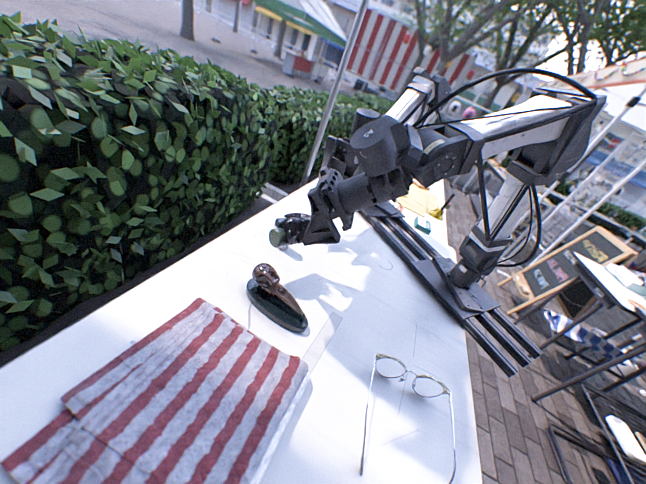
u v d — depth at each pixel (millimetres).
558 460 1276
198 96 640
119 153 520
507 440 1277
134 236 620
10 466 227
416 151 363
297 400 350
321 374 406
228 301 448
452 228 3355
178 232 801
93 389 281
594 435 1502
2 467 230
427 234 1076
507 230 572
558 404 1593
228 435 280
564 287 1745
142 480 234
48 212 454
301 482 297
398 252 779
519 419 1403
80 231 526
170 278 442
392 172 388
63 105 398
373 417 383
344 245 717
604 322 2791
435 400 443
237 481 249
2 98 364
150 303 396
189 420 278
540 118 390
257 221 659
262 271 442
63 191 464
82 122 441
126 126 508
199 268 480
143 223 673
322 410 365
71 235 512
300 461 312
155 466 242
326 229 447
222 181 849
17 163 389
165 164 628
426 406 428
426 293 680
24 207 424
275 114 988
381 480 326
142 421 264
